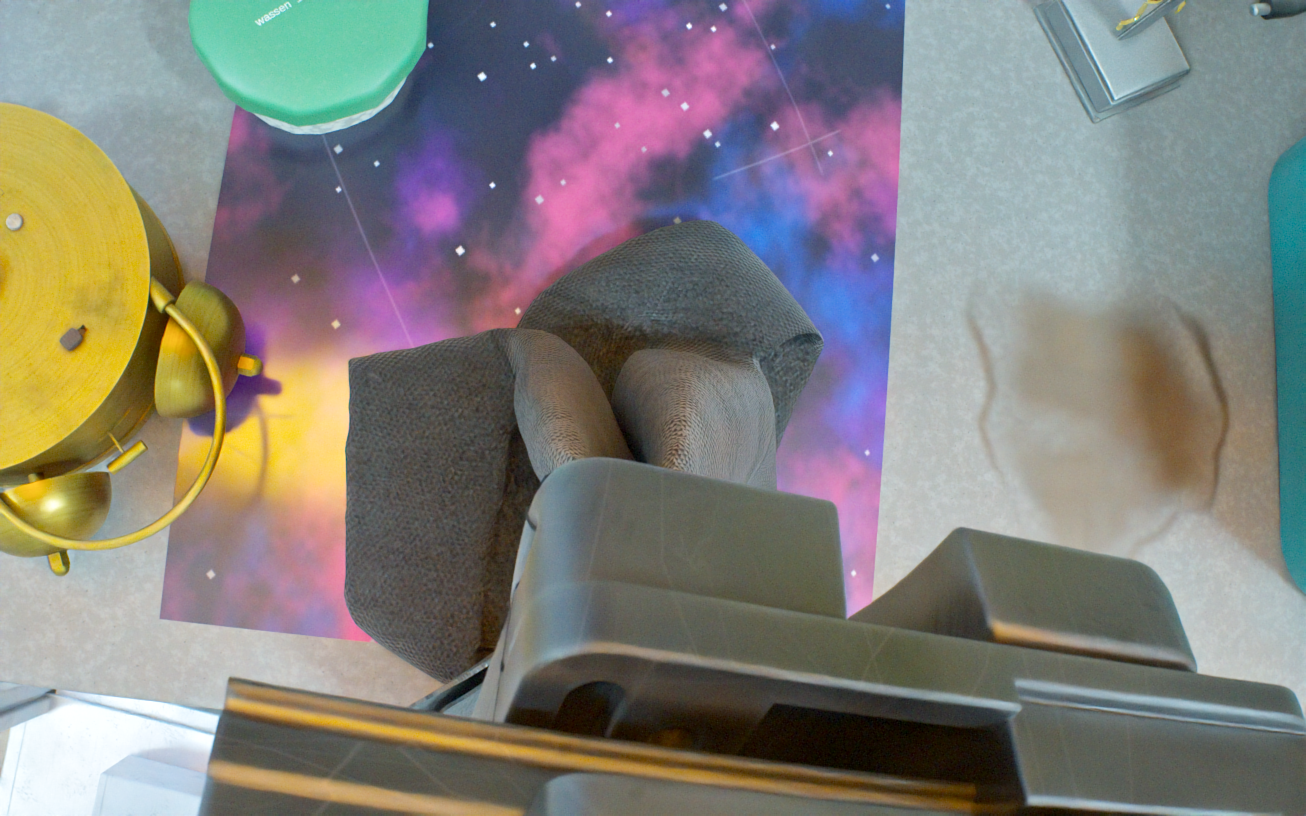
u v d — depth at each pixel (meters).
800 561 0.076
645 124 0.424
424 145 0.407
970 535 0.083
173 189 0.389
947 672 0.072
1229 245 0.470
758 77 0.435
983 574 0.081
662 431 0.251
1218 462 0.456
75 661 0.365
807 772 0.072
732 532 0.076
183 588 0.374
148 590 0.372
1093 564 0.085
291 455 0.386
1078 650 0.079
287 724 0.065
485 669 0.293
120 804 0.965
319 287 0.394
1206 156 0.473
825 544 0.078
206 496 0.379
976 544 0.083
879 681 0.070
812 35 0.441
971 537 0.083
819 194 0.434
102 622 0.368
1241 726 0.079
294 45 0.363
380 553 0.376
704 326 0.399
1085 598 0.082
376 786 0.063
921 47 0.451
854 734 0.077
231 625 0.376
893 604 0.092
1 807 1.042
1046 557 0.084
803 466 0.420
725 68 0.433
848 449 0.425
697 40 0.432
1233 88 0.481
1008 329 0.444
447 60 0.412
